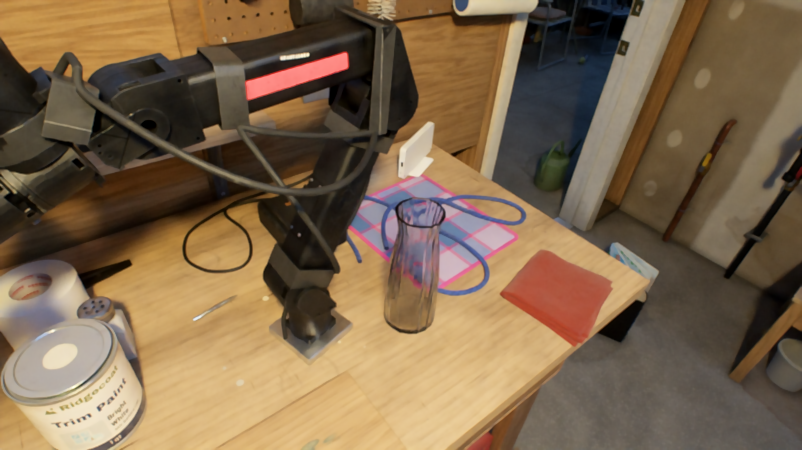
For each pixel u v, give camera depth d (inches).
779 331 60.09
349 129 19.77
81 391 17.96
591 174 88.11
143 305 27.45
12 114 11.47
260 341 25.94
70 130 12.28
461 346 26.53
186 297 28.16
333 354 25.56
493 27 45.91
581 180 89.86
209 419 22.14
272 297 28.61
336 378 23.58
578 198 91.85
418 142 40.29
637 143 91.65
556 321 28.09
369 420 21.89
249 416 22.39
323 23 17.78
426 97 45.22
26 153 12.06
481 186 40.29
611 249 80.82
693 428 60.90
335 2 30.14
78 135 12.44
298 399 23.28
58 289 23.06
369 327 27.22
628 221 98.03
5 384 17.91
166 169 32.58
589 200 90.45
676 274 85.39
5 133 11.55
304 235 21.65
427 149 43.26
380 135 20.58
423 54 42.02
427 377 24.76
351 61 17.54
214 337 25.95
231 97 14.98
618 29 230.65
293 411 22.01
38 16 23.82
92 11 25.16
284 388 23.71
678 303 79.39
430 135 42.71
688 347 71.81
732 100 77.35
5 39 23.47
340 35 16.83
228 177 12.56
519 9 41.65
